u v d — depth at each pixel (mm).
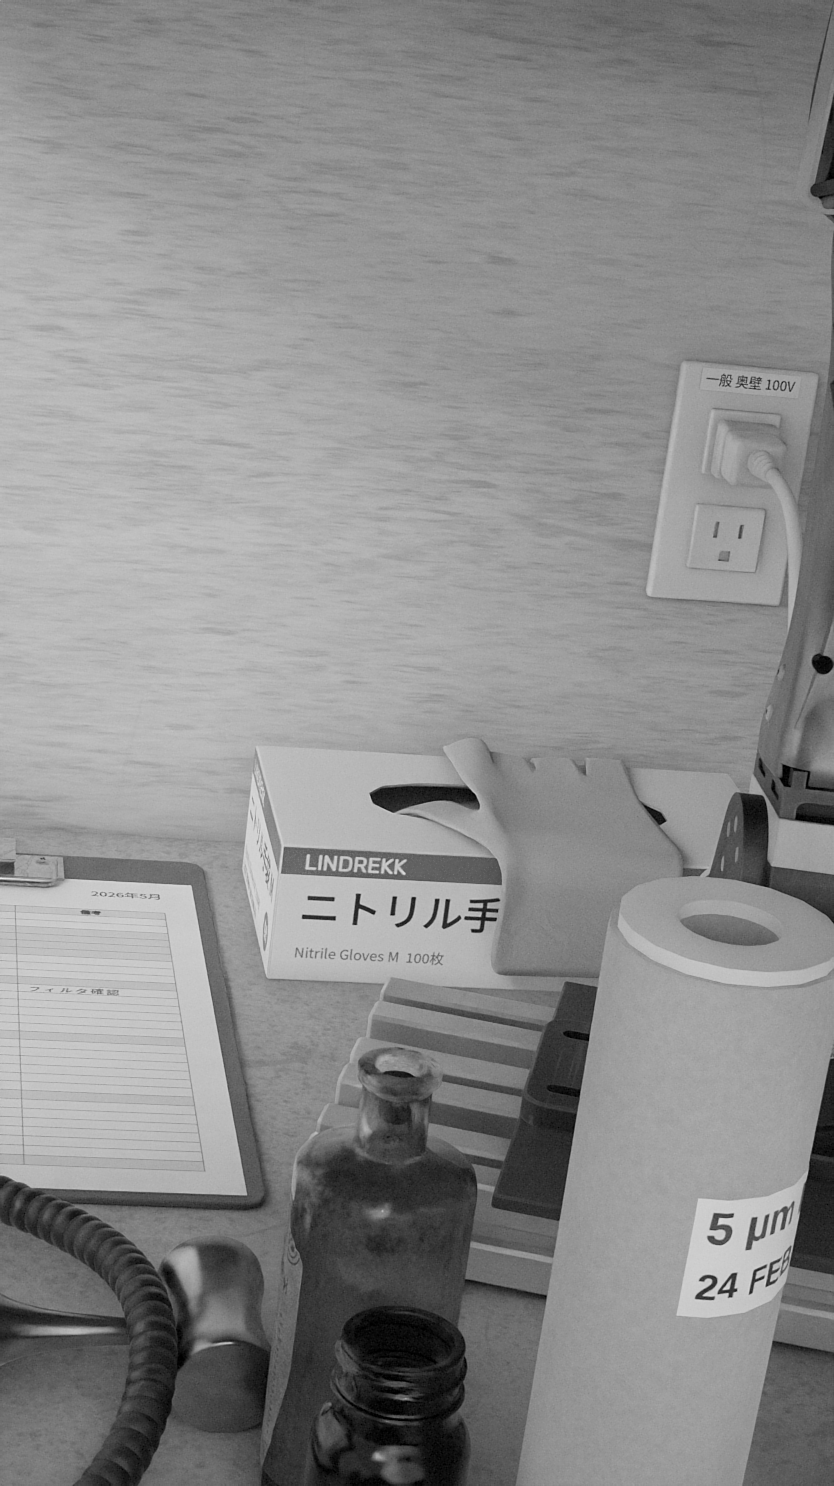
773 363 1305
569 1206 710
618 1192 690
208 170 1230
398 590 1318
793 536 1217
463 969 1211
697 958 665
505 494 1308
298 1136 1067
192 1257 908
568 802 1263
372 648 1326
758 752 979
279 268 1252
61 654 1303
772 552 1332
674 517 1318
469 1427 894
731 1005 663
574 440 1304
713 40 1243
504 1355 938
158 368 1260
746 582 1336
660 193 1266
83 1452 854
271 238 1246
